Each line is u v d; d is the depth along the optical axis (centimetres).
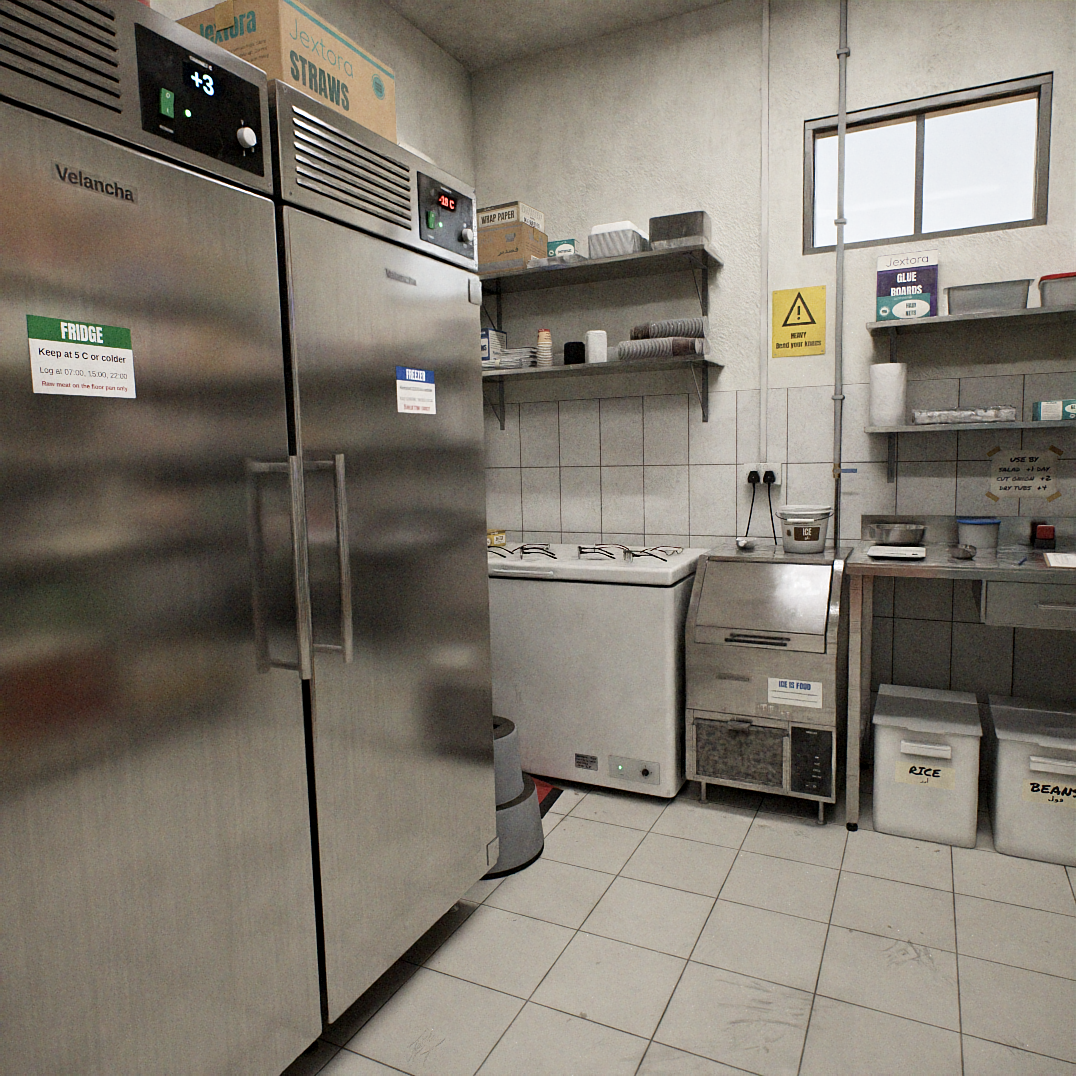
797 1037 171.7
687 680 278.3
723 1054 167.5
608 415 349.5
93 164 110.3
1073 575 225.7
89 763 111.9
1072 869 235.5
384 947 175.1
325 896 157.4
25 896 104.3
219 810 132.9
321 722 154.9
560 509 364.8
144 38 117.0
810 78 299.4
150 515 119.7
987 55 273.9
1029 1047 167.2
